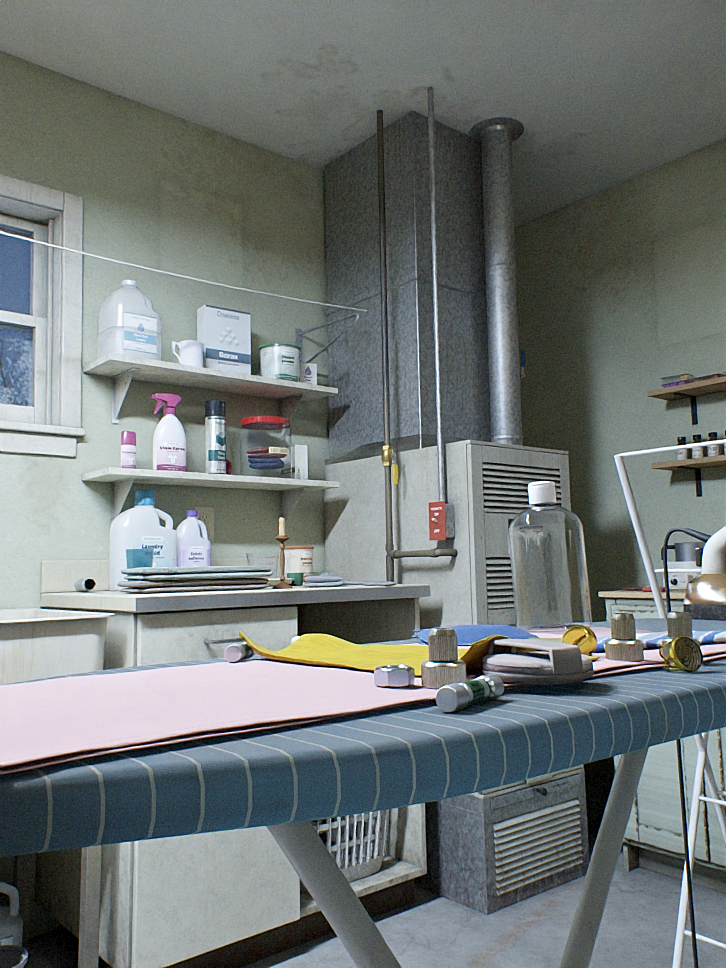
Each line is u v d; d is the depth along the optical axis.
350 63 2.500
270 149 2.992
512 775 0.380
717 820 2.378
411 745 0.353
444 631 0.476
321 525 2.989
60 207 2.472
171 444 2.500
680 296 3.088
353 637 2.662
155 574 2.010
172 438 2.504
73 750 0.325
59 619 1.778
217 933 1.938
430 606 2.548
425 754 0.354
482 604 2.424
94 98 2.590
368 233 2.899
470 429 2.792
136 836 0.313
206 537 2.566
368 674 0.541
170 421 2.514
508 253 2.813
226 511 2.746
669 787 2.502
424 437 2.652
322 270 3.103
